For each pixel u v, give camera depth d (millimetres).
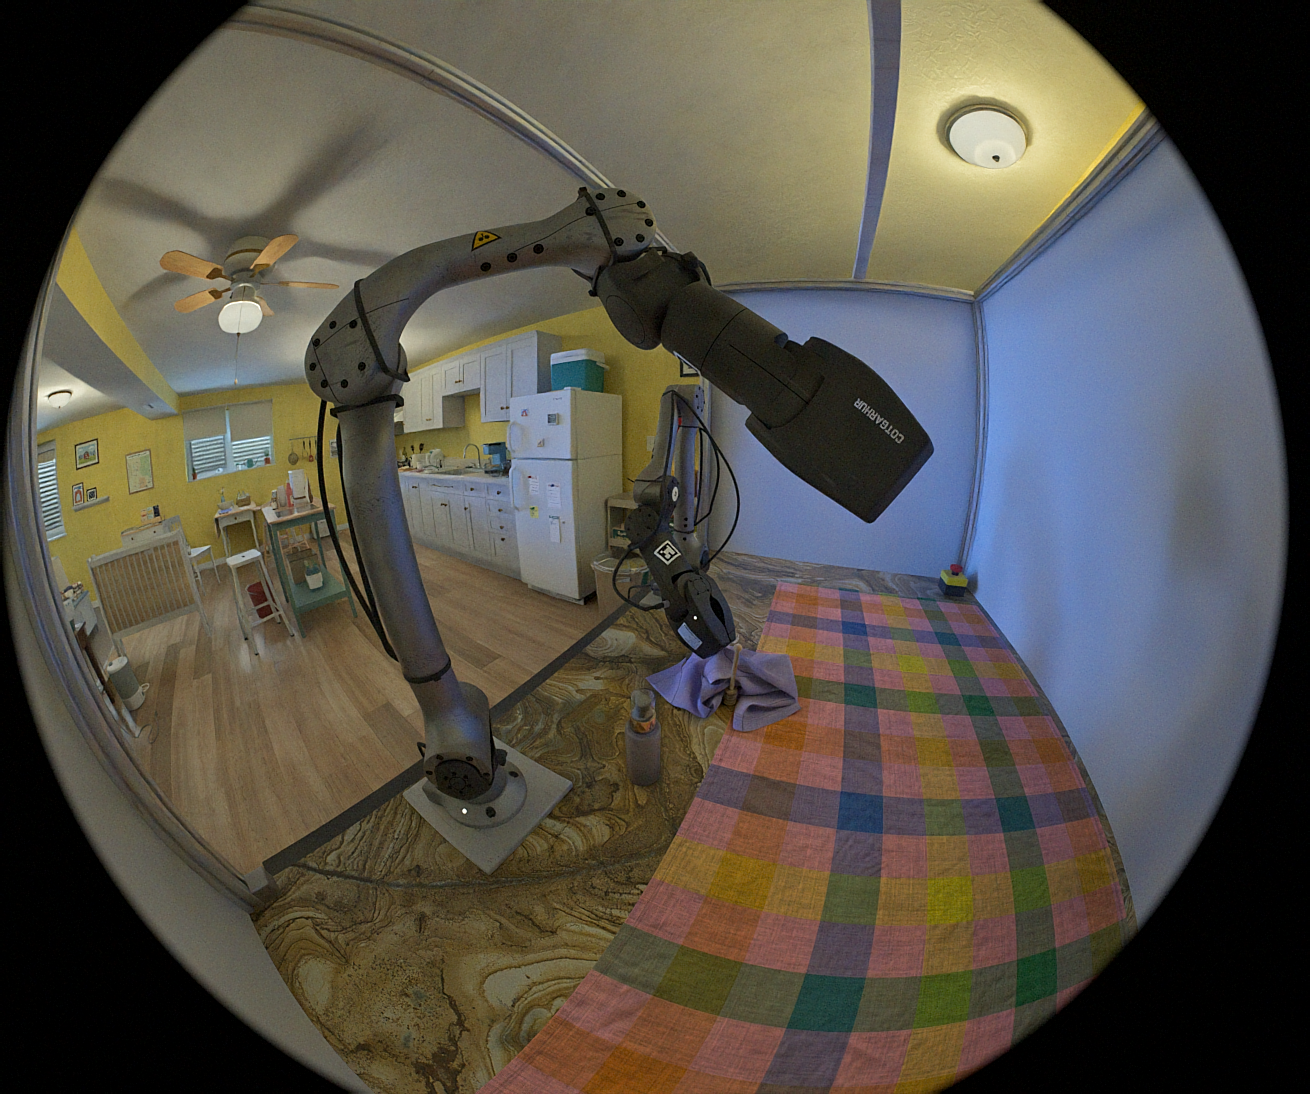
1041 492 453
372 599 255
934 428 818
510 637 2165
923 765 310
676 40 366
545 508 2509
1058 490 391
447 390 3416
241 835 368
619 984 121
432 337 3032
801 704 480
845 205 1042
